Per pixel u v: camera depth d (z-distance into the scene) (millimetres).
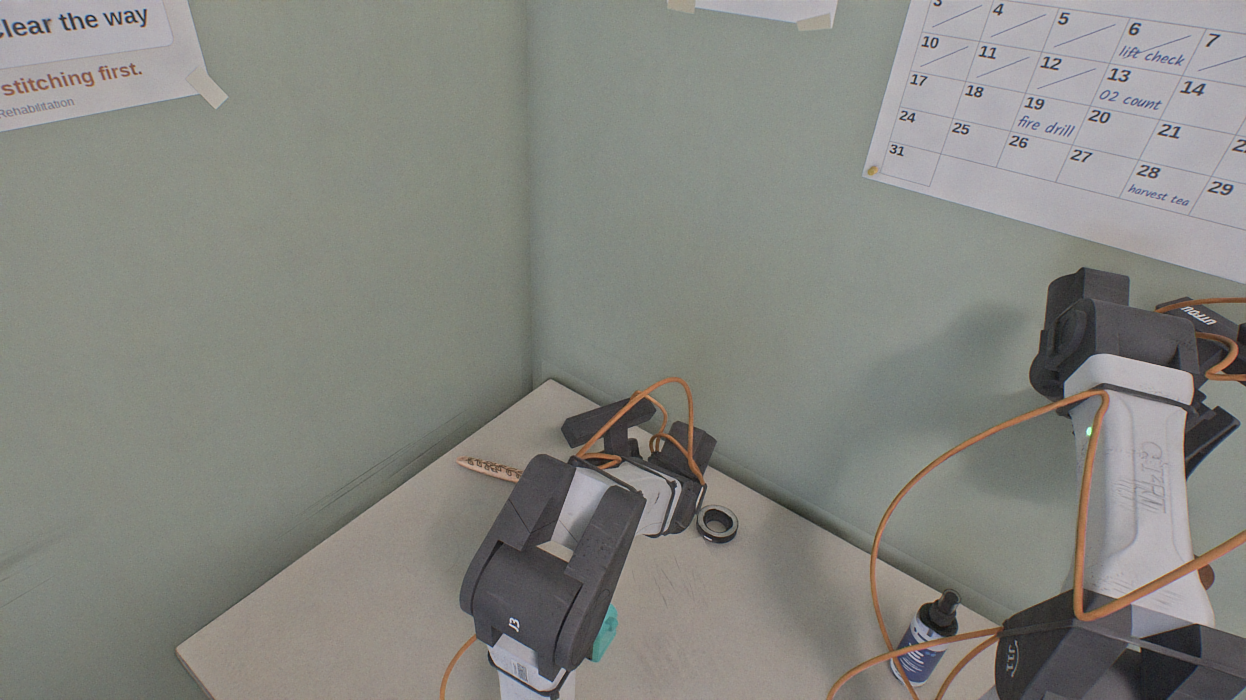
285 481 945
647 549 961
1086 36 595
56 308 634
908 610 900
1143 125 597
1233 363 543
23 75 549
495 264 1133
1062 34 605
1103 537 417
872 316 843
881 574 946
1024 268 711
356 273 906
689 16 820
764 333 958
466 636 838
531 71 1014
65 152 593
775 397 997
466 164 991
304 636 827
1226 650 368
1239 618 728
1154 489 423
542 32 969
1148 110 591
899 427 889
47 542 711
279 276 814
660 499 620
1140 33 572
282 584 884
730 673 816
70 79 575
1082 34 596
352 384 977
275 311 828
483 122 986
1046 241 687
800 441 1004
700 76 846
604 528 460
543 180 1099
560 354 1274
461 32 891
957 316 777
